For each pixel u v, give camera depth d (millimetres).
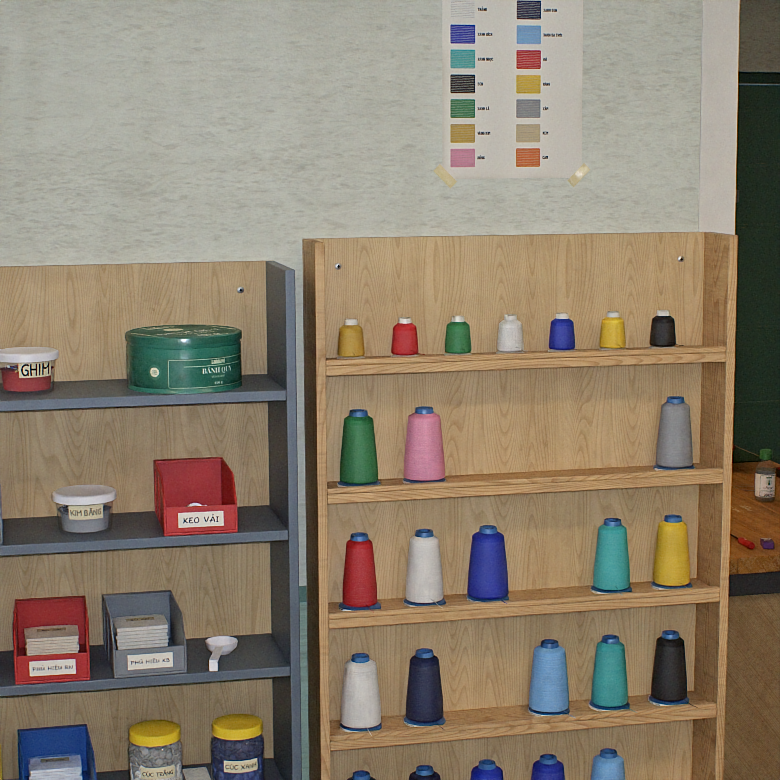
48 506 2387
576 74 2476
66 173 2336
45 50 2306
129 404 2226
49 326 2351
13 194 2324
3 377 2252
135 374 2267
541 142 2478
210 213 2388
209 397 2248
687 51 2510
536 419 2530
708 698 2594
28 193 2328
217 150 2377
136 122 2347
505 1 2437
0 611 2392
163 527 2273
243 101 2375
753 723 4113
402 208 2448
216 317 2401
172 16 2337
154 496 2411
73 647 2361
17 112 2309
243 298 2406
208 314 2398
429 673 2485
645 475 2484
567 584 2579
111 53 2326
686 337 2565
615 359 2448
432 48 2424
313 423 2387
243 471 2442
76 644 2359
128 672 2279
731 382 2493
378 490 2397
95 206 2351
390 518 2501
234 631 2473
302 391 2454
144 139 2353
